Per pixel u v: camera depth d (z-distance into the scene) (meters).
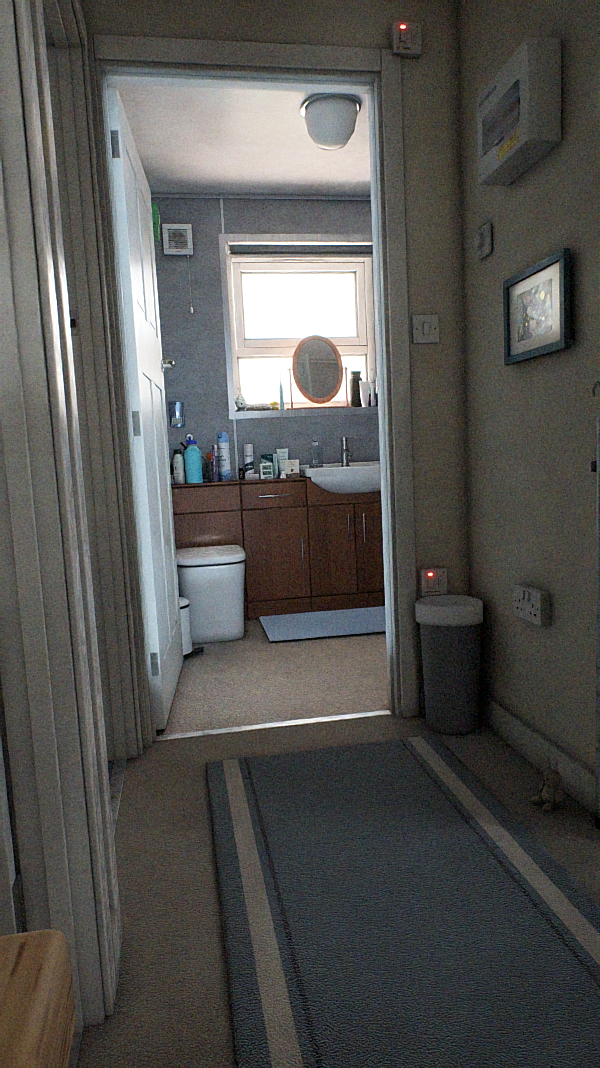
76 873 1.068
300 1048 1.027
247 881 1.440
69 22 1.754
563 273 1.589
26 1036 0.088
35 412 0.984
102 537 1.999
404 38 2.047
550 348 1.666
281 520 3.804
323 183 3.818
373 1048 1.024
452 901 1.347
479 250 2.030
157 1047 1.052
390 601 2.302
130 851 1.590
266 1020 1.081
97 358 1.955
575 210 1.578
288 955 1.220
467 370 2.207
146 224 2.659
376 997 1.120
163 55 1.959
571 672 1.727
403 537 2.238
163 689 2.309
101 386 1.965
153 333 2.644
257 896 1.390
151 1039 1.067
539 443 1.803
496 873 1.426
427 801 1.737
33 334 0.972
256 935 1.274
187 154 3.377
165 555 2.607
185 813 1.750
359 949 1.230
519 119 1.668
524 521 1.910
